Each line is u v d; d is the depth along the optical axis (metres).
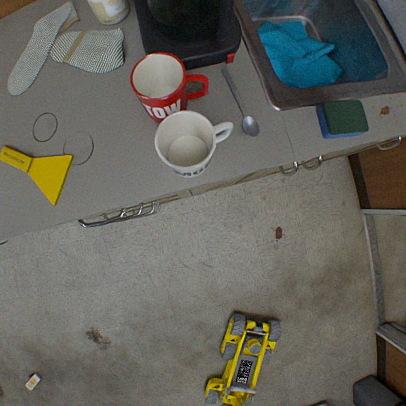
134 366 1.240
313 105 0.376
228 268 1.265
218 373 1.238
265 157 0.372
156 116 0.340
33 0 0.387
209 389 1.150
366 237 1.270
